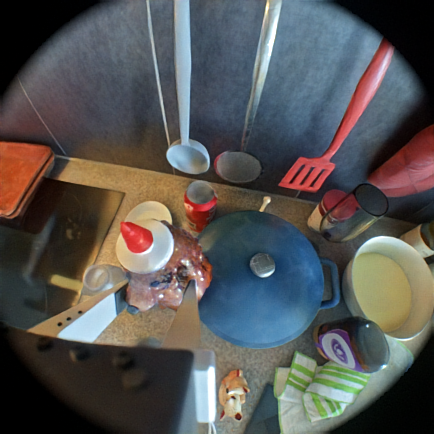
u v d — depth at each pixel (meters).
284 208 0.508
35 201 0.472
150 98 0.347
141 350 0.064
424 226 0.442
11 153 0.507
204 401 0.073
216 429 0.302
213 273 0.313
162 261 0.143
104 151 0.495
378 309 0.363
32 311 0.361
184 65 0.240
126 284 0.170
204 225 0.427
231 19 0.226
